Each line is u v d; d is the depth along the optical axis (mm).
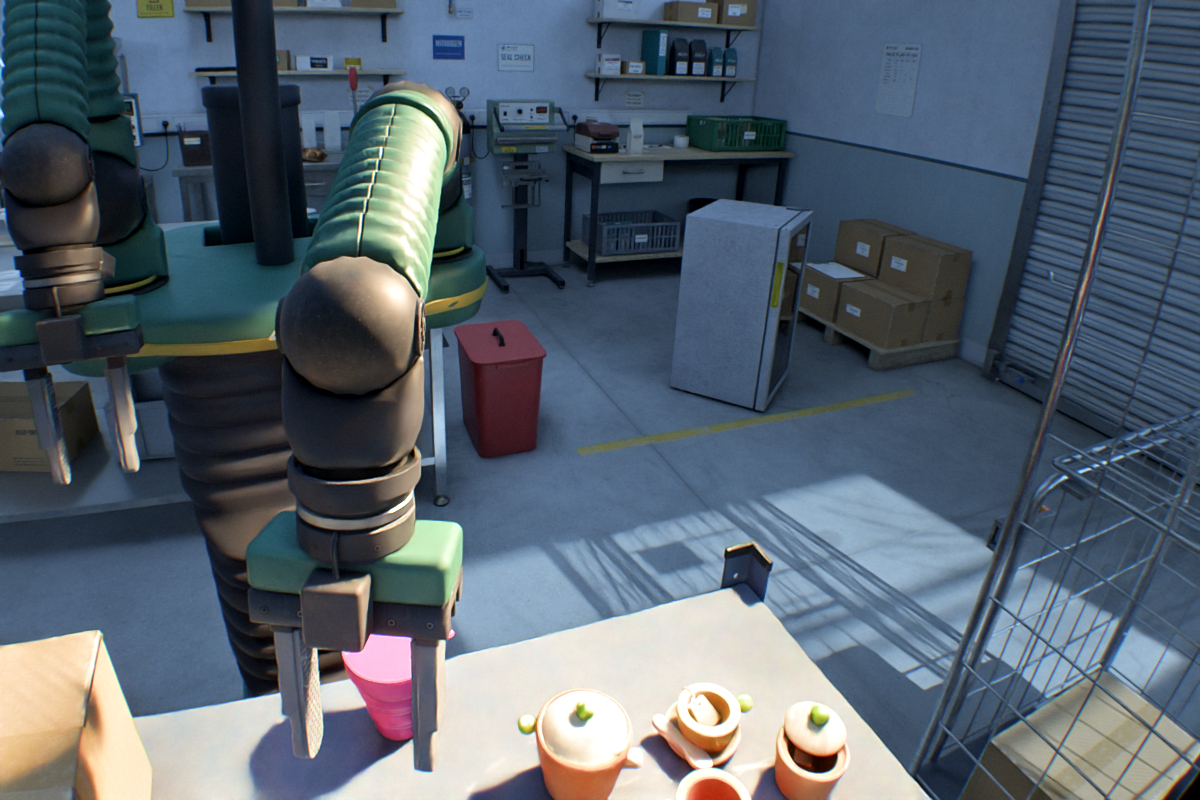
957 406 3159
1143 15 772
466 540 2209
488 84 4578
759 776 525
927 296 3508
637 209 5268
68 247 526
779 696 602
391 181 410
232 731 546
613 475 2580
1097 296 2892
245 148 832
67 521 2175
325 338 316
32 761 344
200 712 561
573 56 4708
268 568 351
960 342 3705
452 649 1787
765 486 2535
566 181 4937
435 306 887
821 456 2737
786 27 4840
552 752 478
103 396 3016
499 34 4493
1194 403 2485
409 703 522
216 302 752
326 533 339
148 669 1648
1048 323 3122
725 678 622
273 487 914
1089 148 2844
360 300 322
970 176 3544
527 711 585
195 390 836
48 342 509
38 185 507
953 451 2777
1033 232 3158
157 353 745
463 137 4392
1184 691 1544
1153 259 2620
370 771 522
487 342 2670
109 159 733
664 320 4137
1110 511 2354
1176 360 2555
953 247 3562
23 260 510
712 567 2116
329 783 509
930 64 3705
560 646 657
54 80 524
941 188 3735
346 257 348
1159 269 2597
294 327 323
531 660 639
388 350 329
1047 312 3133
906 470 2643
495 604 1948
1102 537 2213
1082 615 1871
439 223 937
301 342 321
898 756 1479
